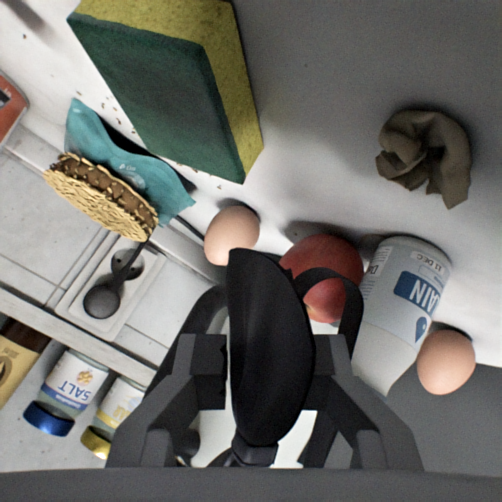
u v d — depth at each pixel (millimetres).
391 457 104
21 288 489
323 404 133
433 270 267
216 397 132
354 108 204
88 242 521
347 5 161
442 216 244
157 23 185
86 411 615
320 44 182
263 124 252
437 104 179
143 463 104
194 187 394
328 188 278
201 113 211
